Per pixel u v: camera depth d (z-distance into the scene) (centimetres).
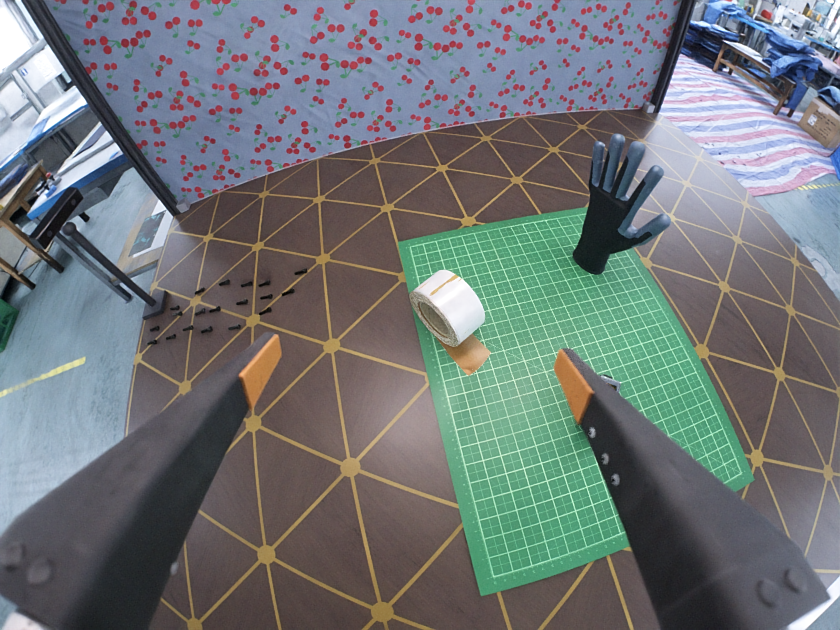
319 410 49.2
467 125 86.0
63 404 135.9
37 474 114.5
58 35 31.7
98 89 45.8
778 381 44.5
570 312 54.1
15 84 194.5
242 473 44.8
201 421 6.1
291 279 62.4
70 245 123.9
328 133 78.3
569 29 66.0
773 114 253.0
